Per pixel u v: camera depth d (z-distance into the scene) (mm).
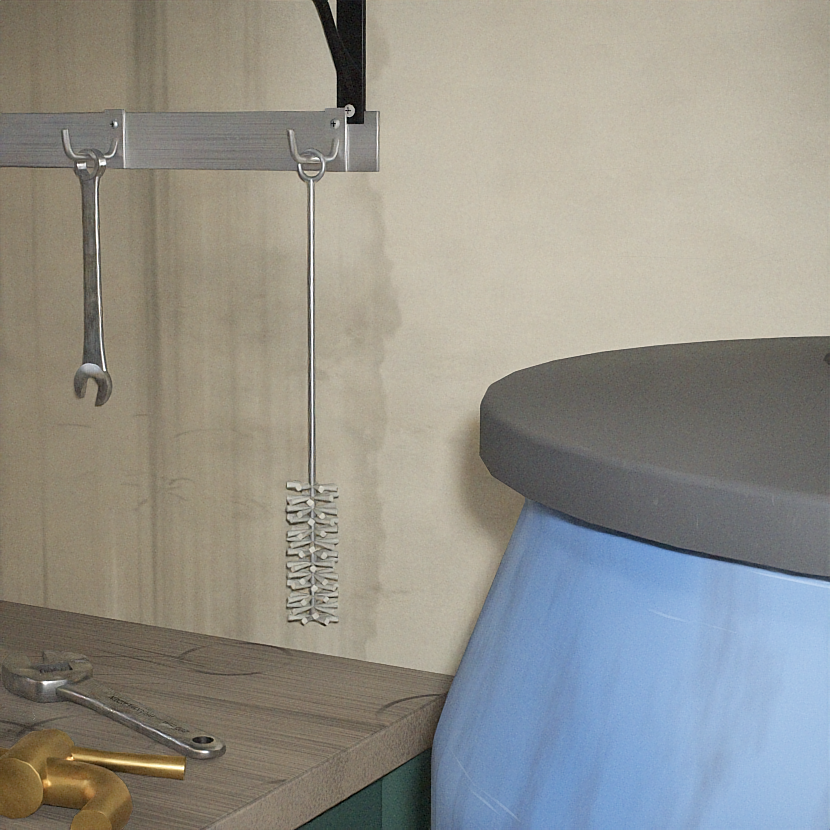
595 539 539
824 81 988
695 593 499
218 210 1195
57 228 1264
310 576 1148
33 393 1294
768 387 578
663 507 483
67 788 882
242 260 1191
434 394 1133
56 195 1260
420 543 1152
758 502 459
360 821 1097
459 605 1144
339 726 1026
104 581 1284
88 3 1226
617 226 1058
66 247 1262
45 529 1305
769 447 497
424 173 1116
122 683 1105
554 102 1068
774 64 1000
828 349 661
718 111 1019
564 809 518
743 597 485
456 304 1117
